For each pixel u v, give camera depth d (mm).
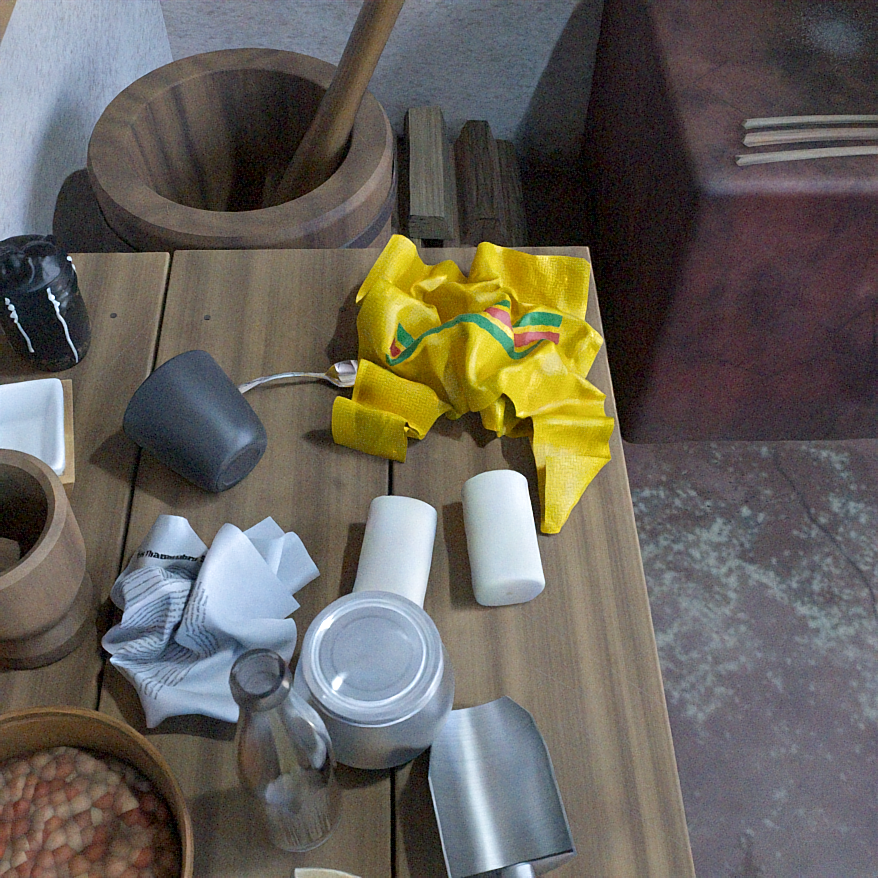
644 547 1667
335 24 1910
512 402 806
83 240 1381
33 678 685
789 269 1451
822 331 1562
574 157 2184
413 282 888
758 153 1347
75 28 1362
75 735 603
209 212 1098
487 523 716
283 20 1900
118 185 1120
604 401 832
